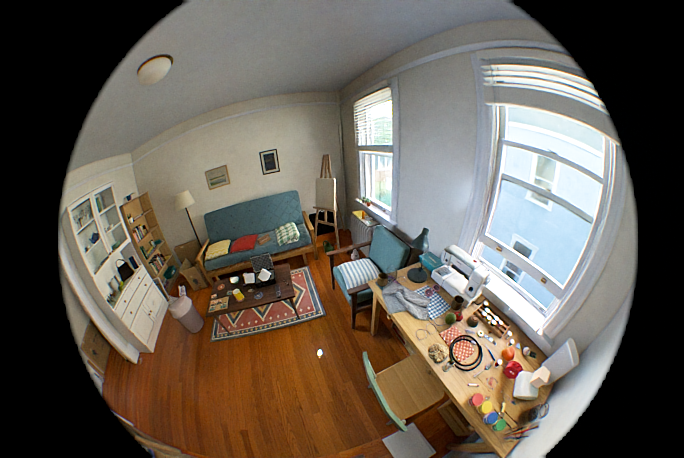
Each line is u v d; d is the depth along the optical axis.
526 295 0.766
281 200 2.704
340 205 3.433
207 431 0.521
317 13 0.417
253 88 1.519
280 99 2.071
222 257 2.137
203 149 1.934
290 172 2.762
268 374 1.222
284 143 2.481
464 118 0.813
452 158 1.047
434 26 0.449
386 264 1.733
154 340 1.113
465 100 0.732
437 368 0.661
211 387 0.954
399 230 1.978
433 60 0.741
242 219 2.529
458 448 0.405
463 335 0.779
